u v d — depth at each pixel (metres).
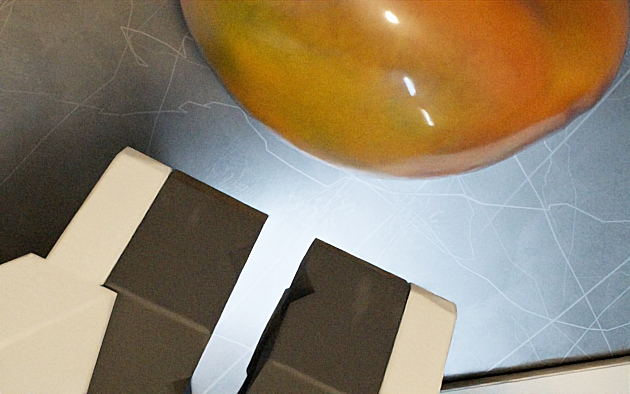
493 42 0.111
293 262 0.209
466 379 0.228
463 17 0.109
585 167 0.197
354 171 0.136
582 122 0.191
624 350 0.224
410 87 0.113
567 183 0.199
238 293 0.213
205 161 0.196
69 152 0.194
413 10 0.107
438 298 0.081
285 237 0.206
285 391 0.073
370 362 0.074
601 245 0.208
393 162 0.127
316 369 0.072
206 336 0.071
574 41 0.121
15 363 0.067
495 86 0.114
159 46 0.181
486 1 0.110
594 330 0.221
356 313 0.077
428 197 0.201
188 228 0.076
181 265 0.074
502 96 0.115
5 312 0.065
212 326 0.071
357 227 0.205
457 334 0.221
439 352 0.077
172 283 0.072
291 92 0.119
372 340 0.076
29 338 0.065
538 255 0.209
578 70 0.122
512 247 0.208
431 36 0.109
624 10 0.130
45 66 0.183
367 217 0.203
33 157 0.194
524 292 0.214
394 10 0.107
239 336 0.220
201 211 0.077
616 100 0.188
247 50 0.116
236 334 0.220
